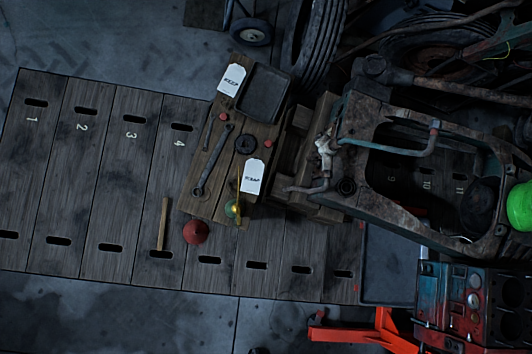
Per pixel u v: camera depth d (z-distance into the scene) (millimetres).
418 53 1975
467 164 2304
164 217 1804
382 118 1428
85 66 1861
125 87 1894
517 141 2134
